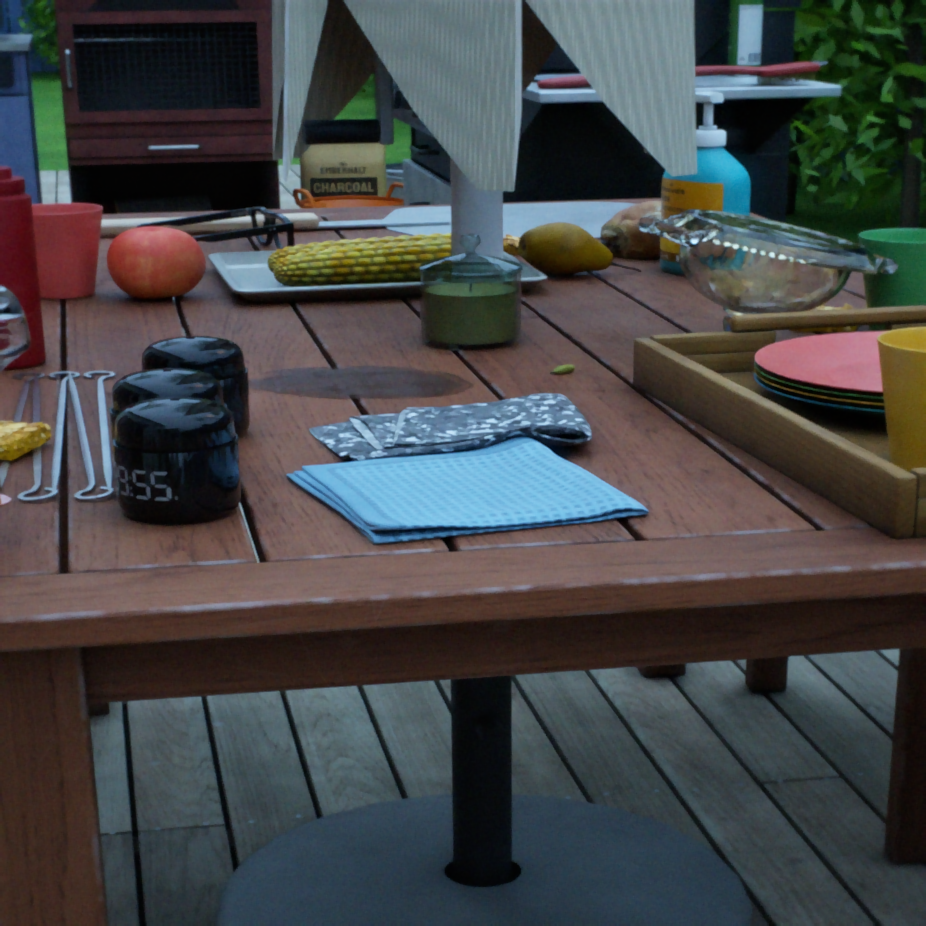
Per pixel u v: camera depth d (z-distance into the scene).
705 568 0.984
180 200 5.970
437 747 2.344
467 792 1.825
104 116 5.664
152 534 1.048
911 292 1.537
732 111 3.249
